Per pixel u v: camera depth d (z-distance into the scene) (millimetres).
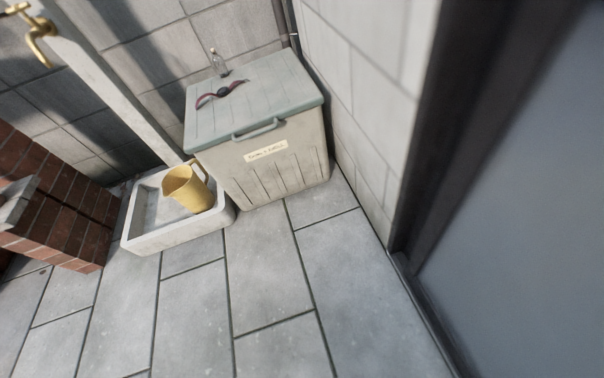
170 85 1130
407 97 377
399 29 337
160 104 1183
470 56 291
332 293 792
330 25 587
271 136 788
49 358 897
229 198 1069
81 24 891
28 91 1002
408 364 643
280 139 808
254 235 996
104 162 1337
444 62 296
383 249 836
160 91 1138
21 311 1056
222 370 741
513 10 232
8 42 876
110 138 1244
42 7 683
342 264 839
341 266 836
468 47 289
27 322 1015
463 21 263
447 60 295
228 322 819
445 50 284
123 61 1011
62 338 932
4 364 926
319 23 662
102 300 989
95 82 853
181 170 1018
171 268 999
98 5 865
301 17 824
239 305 843
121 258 1094
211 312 853
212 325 826
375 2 370
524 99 226
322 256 873
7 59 910
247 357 744
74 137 1195
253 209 1076
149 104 1169
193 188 959
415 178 484
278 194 1037
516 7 229
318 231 935
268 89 806
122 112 954
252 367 725
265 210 1057
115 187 1422
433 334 666
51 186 988
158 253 1060
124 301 962
